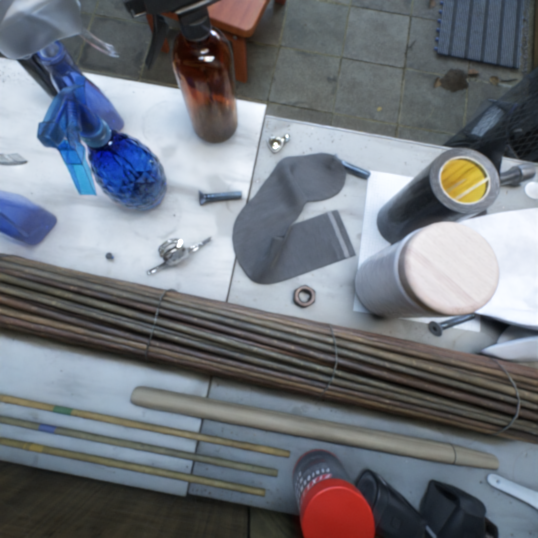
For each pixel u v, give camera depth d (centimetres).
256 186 45.9
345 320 42.7
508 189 46.5
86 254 43.1
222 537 32.5
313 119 153.4
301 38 161.6
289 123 47.9
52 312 32.5
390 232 42.2
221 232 44.0
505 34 161.4
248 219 44.3
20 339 41.0
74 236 43.5
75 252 43.1
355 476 39.3
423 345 36.7
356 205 45.7
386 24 164.0
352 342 33.9
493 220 43.1
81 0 163.3
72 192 44.7
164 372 40.5
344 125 153.1
